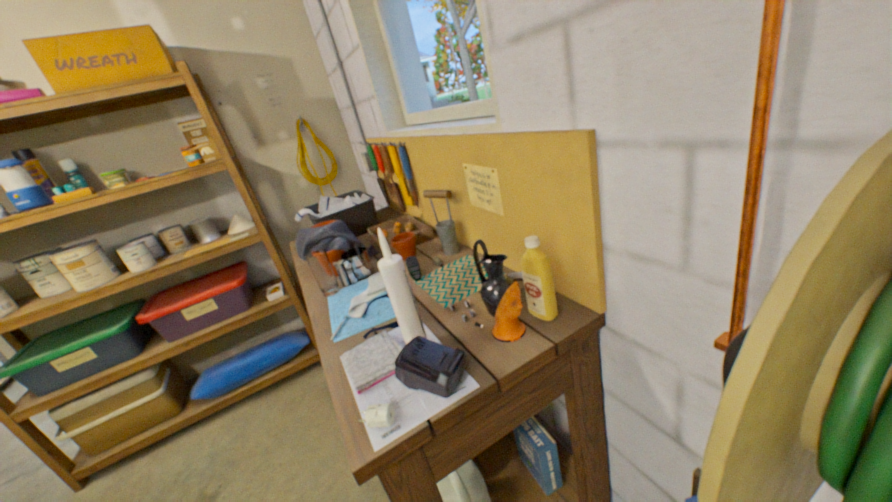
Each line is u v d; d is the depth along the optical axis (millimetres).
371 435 602
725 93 418
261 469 1613
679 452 720
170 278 2032
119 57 1449
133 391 1801
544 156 705
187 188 1960
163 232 1824
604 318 749
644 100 506
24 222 1422
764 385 175
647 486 864
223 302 1876
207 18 1815
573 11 550
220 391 1950
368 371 717
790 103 372
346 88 1806
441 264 1136
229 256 2143
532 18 625
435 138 1112
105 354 1698
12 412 1571
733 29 389
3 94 1428
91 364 1684
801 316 174
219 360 2270
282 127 2096
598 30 526
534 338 725
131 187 1545
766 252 445
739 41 389
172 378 1994
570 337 712
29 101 1342
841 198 169
